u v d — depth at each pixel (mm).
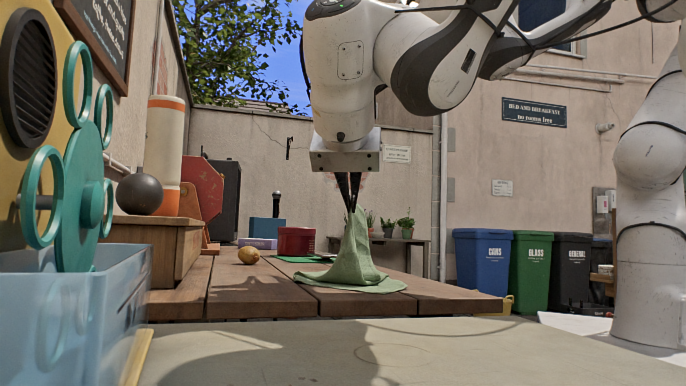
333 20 469
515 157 5239
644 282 755
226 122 4288
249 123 4353
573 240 4646
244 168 4299
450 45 450
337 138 561
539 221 5257
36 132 228
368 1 491
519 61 726
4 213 204
